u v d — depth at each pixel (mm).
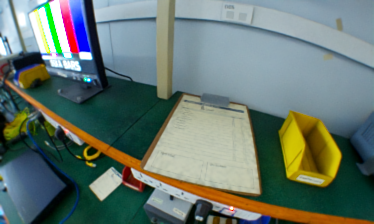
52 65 411
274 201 198
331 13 238
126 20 474
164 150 279
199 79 507
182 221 345
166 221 364
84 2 218
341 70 296
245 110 425
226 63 442
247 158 273
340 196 185
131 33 499
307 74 353
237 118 388
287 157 268
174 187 237
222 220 443
